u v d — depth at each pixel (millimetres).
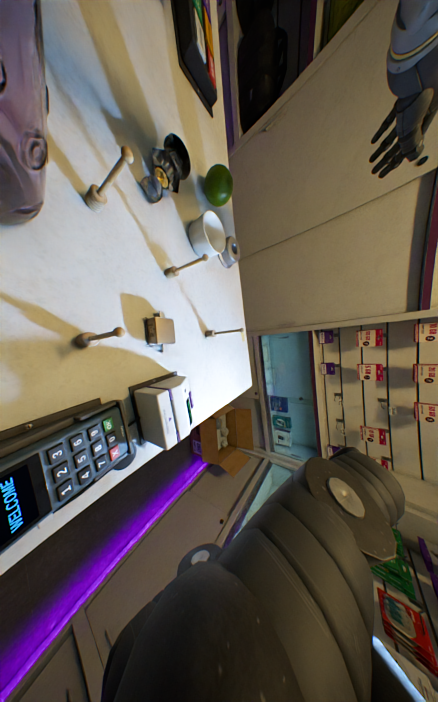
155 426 302
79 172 283
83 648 835
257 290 1401
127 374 323
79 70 296
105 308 298
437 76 307
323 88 1018
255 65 1171
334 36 979
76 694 780
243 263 1424
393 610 875
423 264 912
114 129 325
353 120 972
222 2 1224
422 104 322
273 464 1566
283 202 1179
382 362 1221
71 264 267
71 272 267
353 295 1082
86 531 1015
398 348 1167
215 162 537
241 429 1611
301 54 1216
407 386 1182
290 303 1283
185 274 437
